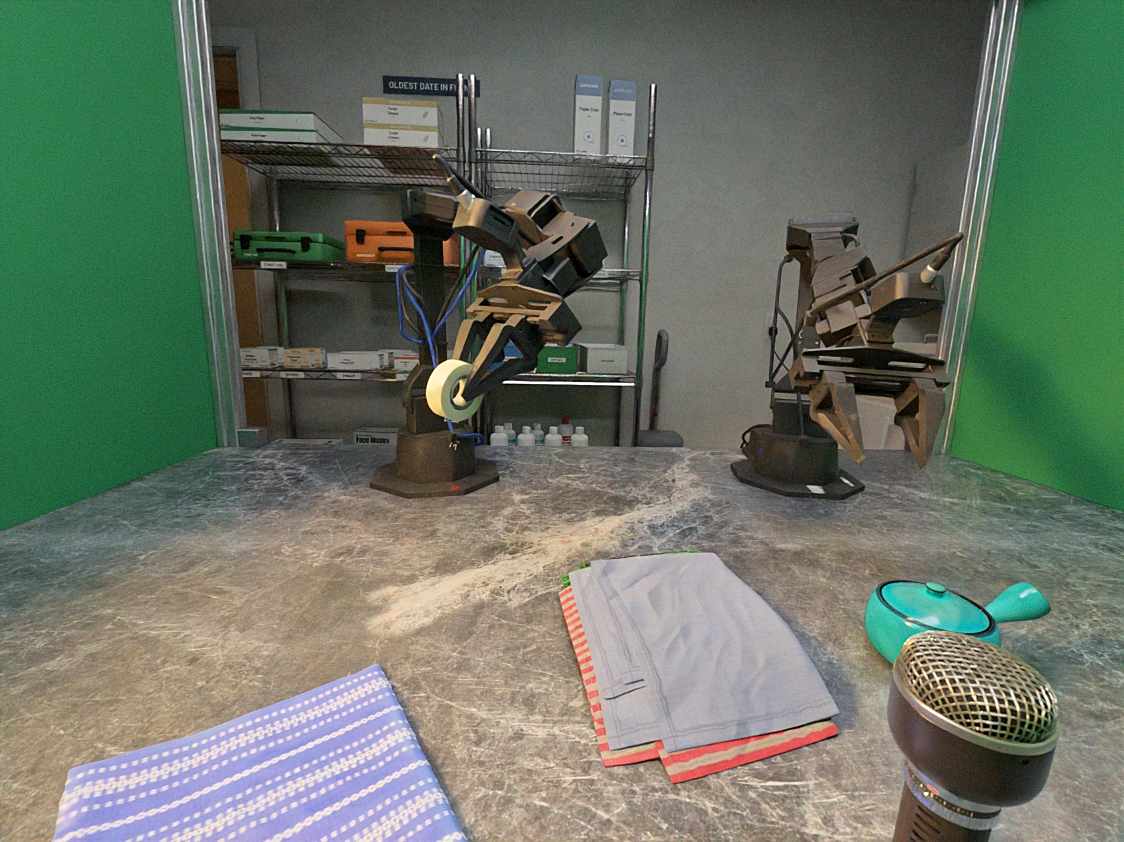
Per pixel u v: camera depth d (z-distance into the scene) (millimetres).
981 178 949
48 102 618
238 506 670
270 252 1517
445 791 273
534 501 720
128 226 746
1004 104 925
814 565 546
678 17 1798
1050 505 754
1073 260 808
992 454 954
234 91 2917
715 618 387
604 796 272
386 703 321
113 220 719
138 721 312
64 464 650
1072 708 342
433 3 1748
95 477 697
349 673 362
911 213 1952
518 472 856
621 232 1933
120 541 558
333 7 1734
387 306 1939
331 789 260
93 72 680
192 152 863
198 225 886
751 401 2092
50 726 305
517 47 1790
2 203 567
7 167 572
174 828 237
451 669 369
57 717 312
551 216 542
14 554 520
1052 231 843
